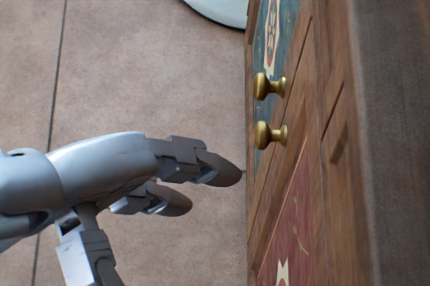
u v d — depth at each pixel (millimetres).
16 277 1285
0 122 1412
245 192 1382
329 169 619
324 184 637
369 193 416
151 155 549
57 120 1422
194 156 587
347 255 569
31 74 1462
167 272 1306
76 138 1408
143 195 615
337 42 630
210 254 1326
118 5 1546
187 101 1457
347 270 567
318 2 694
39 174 488
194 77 1482
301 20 782
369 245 404
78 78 1465
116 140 535
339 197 601
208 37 1526
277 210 955
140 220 1345
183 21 1539
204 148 600
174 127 1431
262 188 1060
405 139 431
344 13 479
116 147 532
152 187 627
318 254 651
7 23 1510
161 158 565
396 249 401
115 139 535
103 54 1492
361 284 413
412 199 415
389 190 416
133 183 543
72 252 516
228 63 1502
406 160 425
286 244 873
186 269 1311
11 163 480
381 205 412
